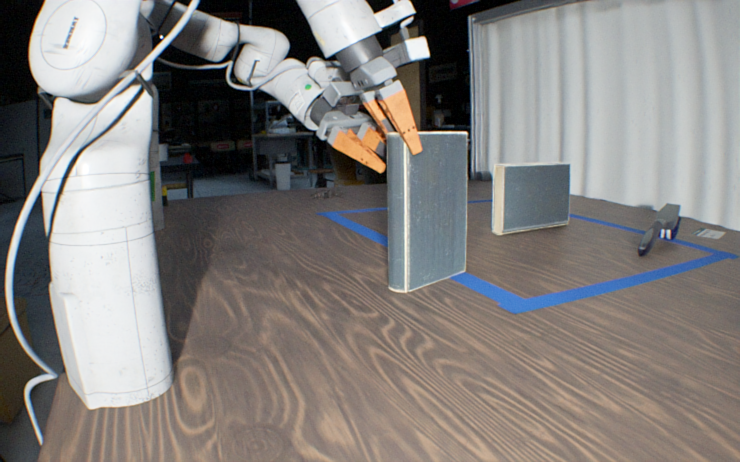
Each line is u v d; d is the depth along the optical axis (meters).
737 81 0.891
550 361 0.439
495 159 1.948
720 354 0.400
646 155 1.258
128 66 0.338
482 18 1.798
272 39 0.789
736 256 0.748
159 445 0.322
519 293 0.631
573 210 1.253
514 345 0.479
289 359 0.466
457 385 0.408
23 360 1.639
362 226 1.093
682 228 1.006
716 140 1.009
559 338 0.487
